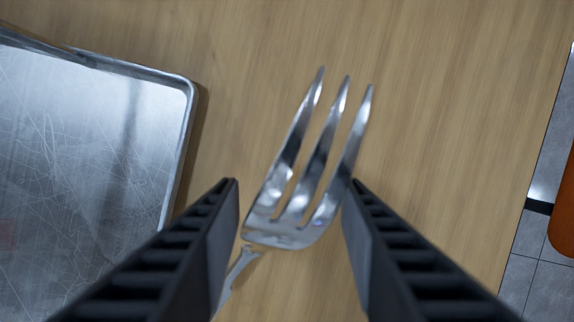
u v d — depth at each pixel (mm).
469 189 351
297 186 114
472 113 344
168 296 61
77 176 305
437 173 345
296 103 324
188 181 320
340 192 117
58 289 312
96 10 299
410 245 85
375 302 82
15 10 292
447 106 340
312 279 341
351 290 347
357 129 112
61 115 299
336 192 117
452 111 341
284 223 122
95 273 315
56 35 297
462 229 354
